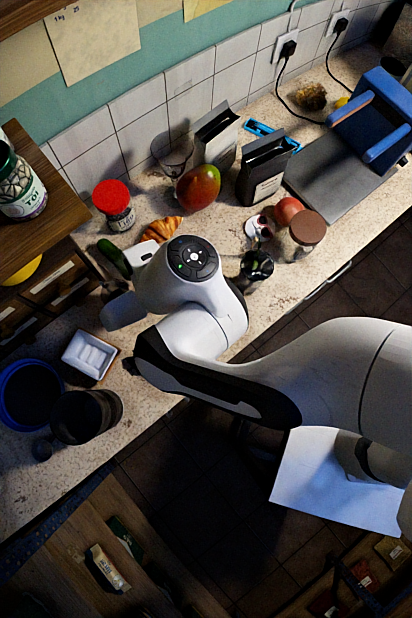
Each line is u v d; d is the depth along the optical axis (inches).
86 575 39.97
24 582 27.35
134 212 33.20
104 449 30.20
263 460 62.19
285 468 32.00
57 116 23.62
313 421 11.81
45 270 24.51
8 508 28.77
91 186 32.48
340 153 36.20
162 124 31.78
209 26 25.23
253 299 33.47
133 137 30.65
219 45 27.29
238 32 27.79
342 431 32.39
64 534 41.01
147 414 30.95
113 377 31.56
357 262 70.87
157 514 59.74
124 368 31.76
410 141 29.71
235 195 35.82
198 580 53.04
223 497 60.74
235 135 32.22
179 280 15.77
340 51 40.59
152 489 60.63
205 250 16.33
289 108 38.55
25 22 8.34
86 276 29.61
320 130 37.99
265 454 57.18
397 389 9.20
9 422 29.79
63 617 26.78
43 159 19.47
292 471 31.96
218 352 17.72
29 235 18.42
